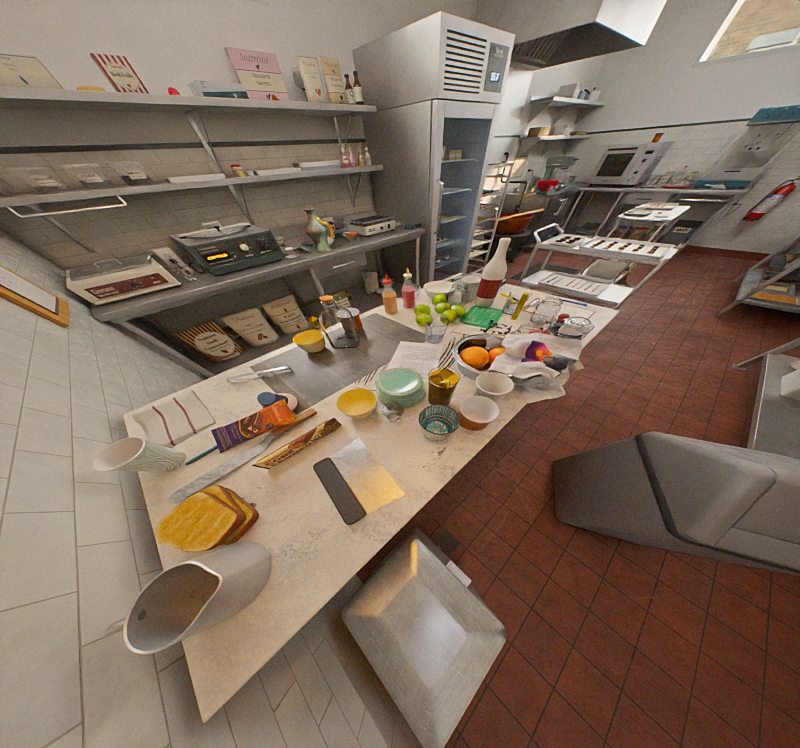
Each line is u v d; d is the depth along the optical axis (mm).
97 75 975
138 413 561
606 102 2927
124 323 1117
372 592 551
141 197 1256
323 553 363
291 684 380
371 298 2357
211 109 1134
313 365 696
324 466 452
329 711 390
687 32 2338
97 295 1053
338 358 715
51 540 305
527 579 910
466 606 526
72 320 855
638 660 755
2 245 938
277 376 668
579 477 972
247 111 1226
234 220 1565
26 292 729
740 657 750
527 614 842
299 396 607
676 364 1729
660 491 621
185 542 336
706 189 2607
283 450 442
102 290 1053
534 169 3268
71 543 318
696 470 556
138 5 937
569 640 793
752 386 1545
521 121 2562
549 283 1791
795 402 1234
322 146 1604
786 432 1114
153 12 964
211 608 256
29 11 829
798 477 449
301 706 364
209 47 1095
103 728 221
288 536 382
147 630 252
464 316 856
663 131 2815
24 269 907
